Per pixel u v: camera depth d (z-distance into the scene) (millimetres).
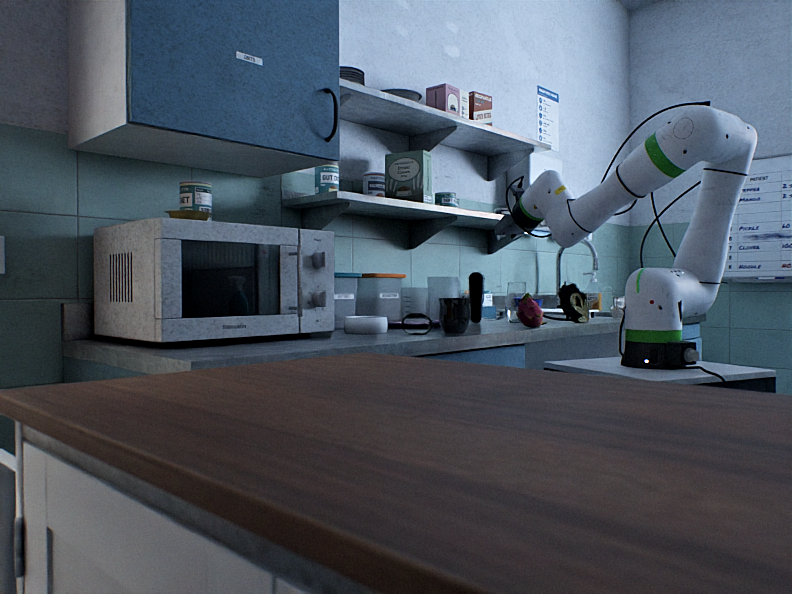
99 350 1327
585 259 3391
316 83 1598
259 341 1451
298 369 705
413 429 404
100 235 1470
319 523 243
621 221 3713
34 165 1448
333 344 1368
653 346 1547
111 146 1474
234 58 1426
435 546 221
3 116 1403
